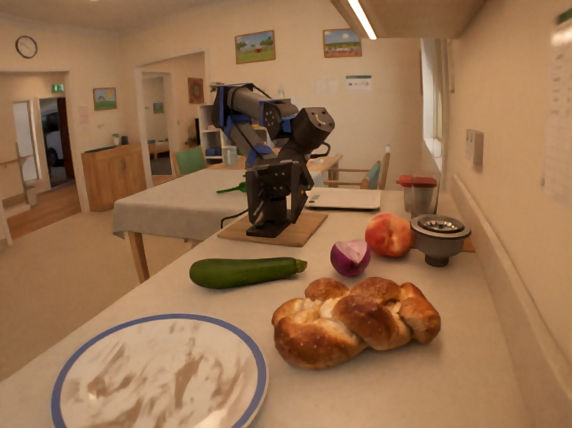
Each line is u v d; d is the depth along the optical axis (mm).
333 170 2870
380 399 313
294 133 660
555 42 281
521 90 398
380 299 397
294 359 353
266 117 711
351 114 3790
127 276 2543
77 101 4085
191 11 4018
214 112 894
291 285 564
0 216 3134
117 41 4581
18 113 5612
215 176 2296
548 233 313
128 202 1733
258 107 743
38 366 350
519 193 425
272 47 3848
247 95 787
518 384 291
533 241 359
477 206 693
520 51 385
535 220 357
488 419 258
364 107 3711
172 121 6253
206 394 329
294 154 653
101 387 326
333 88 3767
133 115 4912
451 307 458
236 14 3871
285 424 292
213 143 4450
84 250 3086
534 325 286
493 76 545
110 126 4753
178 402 315
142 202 1715
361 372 356
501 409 265
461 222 586
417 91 3439
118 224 1766
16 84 5337
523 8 358
